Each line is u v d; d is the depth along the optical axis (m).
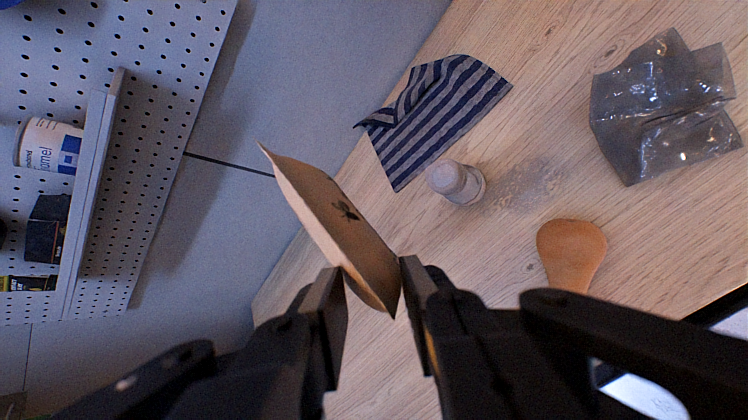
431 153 0.517
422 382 0.453
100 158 0.373
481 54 0.483
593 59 0.362
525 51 0.428
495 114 0.445
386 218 0.576
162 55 0.403
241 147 0.576
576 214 0.346
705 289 0.263
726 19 0.284
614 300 0.307
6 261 0.500
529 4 0.437
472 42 0.501
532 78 0.413
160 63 0.408
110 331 0.770
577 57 0.376
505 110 0.434
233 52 0.456
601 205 0.330
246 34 0.448
